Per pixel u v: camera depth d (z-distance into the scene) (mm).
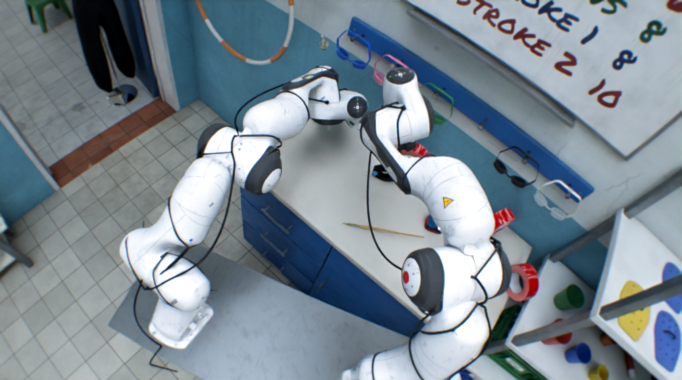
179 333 965
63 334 1529
